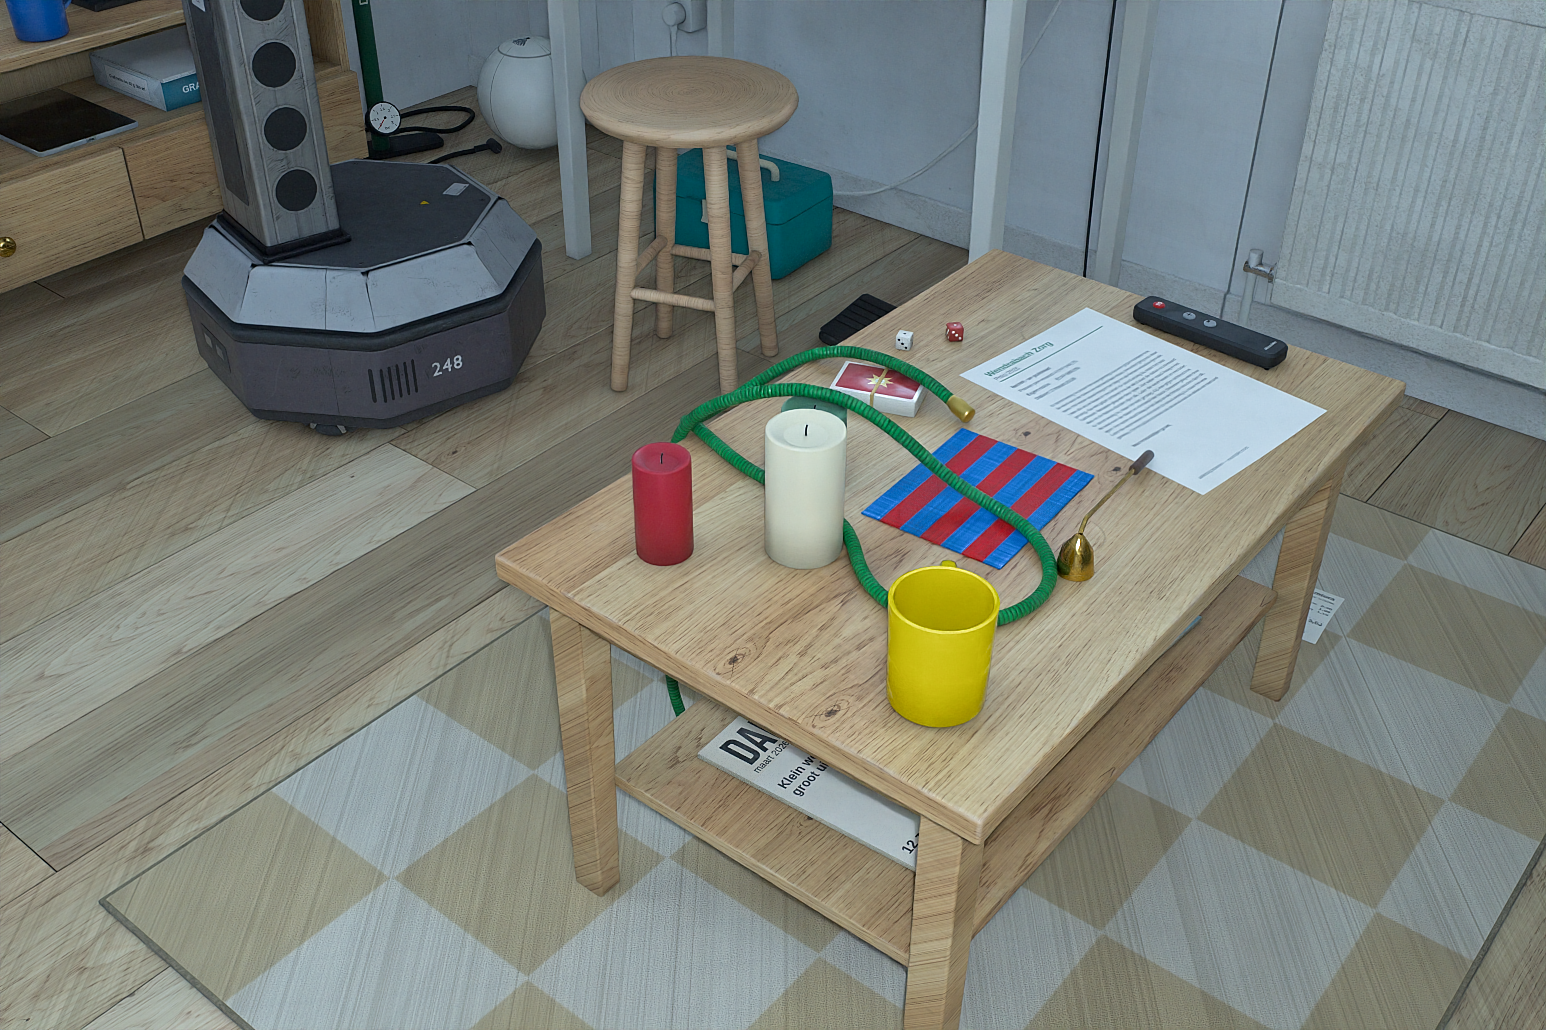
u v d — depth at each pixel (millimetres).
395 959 1528
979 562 1364
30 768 1748
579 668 1420
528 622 1953
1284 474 1480
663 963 1526
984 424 1550
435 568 2053
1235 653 1912
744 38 2969
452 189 2407
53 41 2376
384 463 2256
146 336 2560
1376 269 2269
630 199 2254
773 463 1308
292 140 2145
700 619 1298
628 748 1771
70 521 2135
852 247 2849
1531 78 2024
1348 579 2035
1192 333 1678
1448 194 2157
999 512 1407
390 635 1940
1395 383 1621
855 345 1680
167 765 1753
